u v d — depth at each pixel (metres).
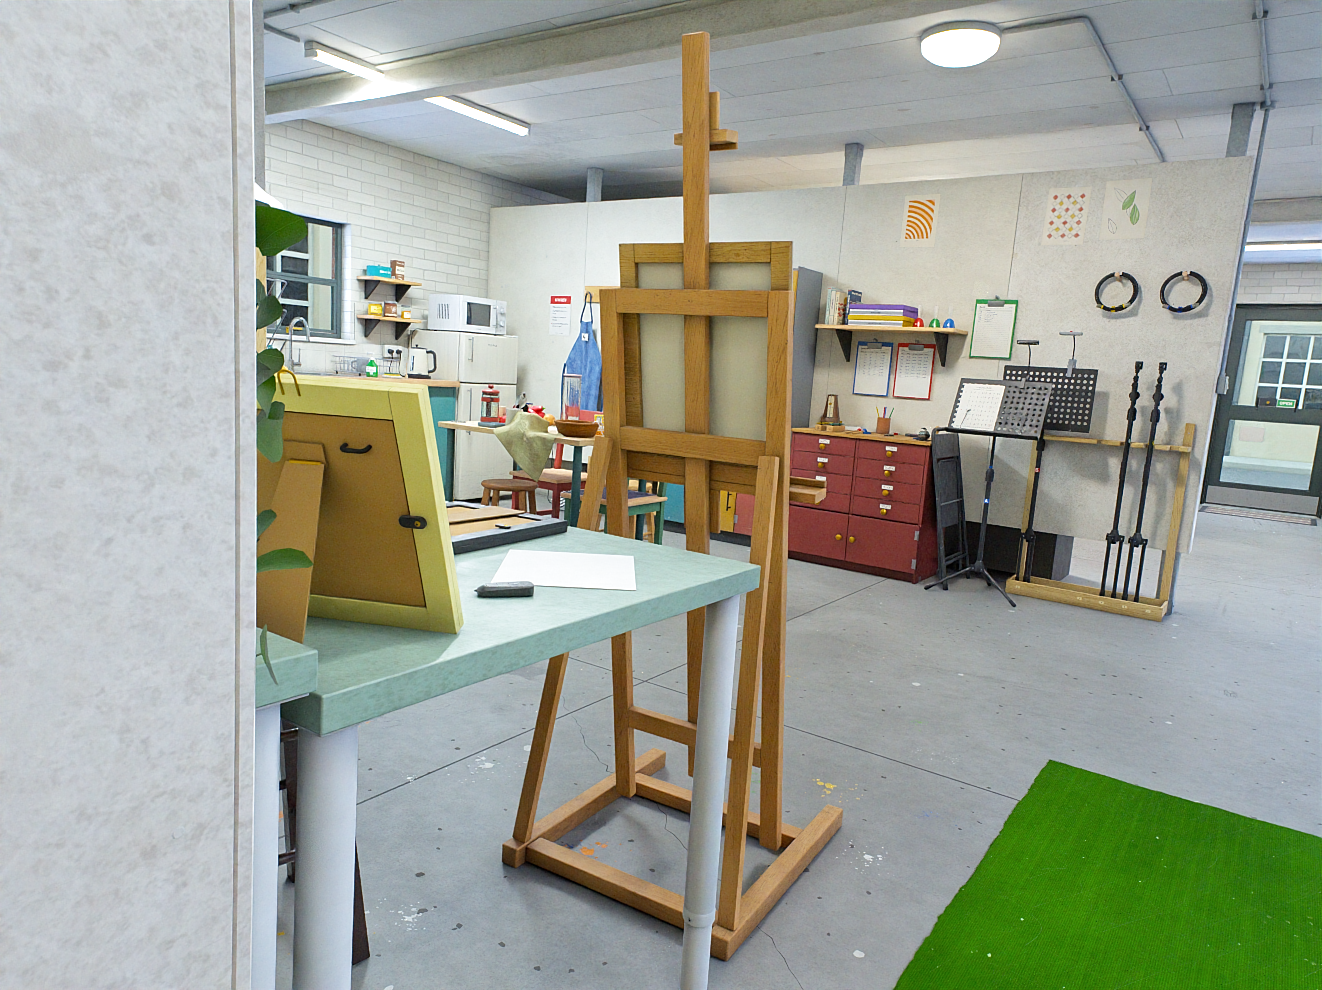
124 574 0.430
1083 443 4.869
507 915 1.804
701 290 1.792
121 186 0.407
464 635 0.919
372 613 0.929
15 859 0.410
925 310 5.299
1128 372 4.720
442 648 0.875
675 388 1.960
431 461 0.824
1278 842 2.337
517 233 7.109
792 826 2.149
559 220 6.851
